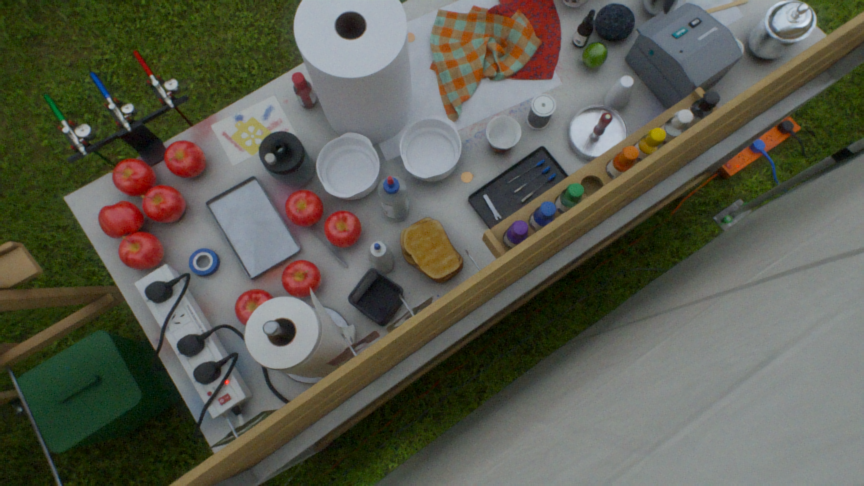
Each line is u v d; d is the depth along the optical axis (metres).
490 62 1.201
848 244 0.609
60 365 1.533
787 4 1.147
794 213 1.115
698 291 0.963
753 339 0.492
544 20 1.241
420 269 1.052
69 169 1.967
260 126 1.182
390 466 1.736
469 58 1.208
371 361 0.764
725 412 0.378
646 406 0.510
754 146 1.926
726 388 0.420
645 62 1.168
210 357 1.024
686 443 0.371
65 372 1.528
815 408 0.308
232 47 2.078
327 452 1.747
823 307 0.457
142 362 1.648
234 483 0.939
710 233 1.923
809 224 0.892
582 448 0.520
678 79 1.115
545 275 1.127
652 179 1.003
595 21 1.218
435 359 1.619
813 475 0.254
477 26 1.230
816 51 0.815
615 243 1.913
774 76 0.807
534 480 0.527
